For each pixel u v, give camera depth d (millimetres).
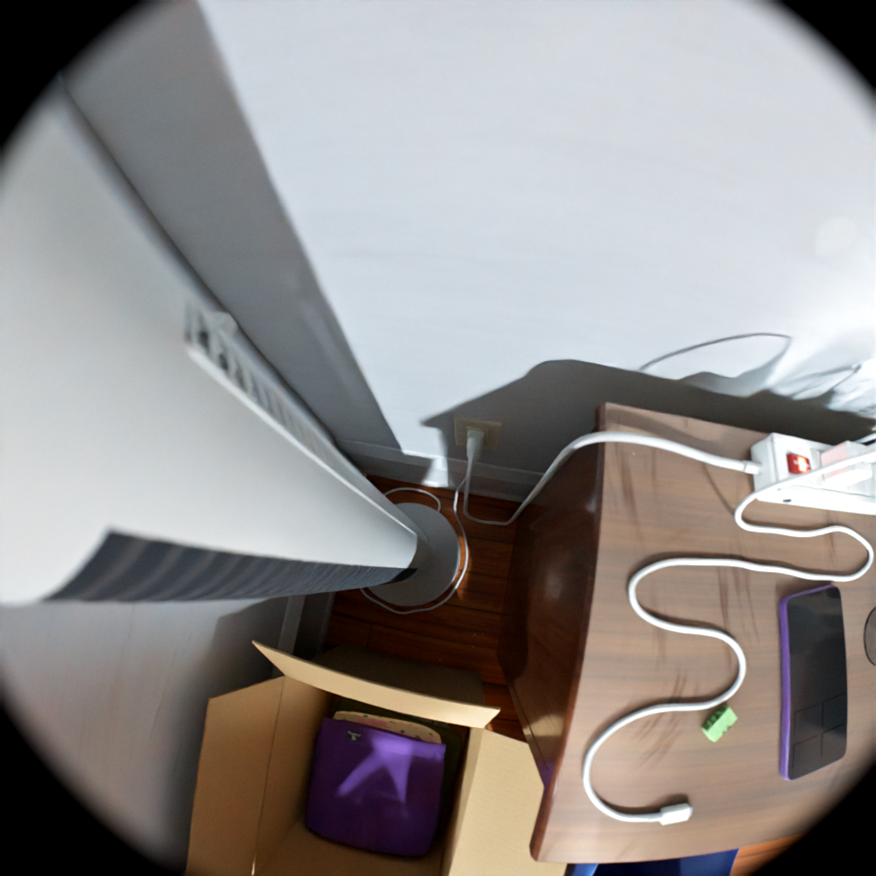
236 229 238
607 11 86
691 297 224
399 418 558
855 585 194
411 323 329
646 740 170
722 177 139
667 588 213
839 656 166
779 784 138
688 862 283
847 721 142
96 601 78
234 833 279
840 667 163
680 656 192
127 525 68
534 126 146
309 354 417
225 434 101
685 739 166
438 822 483
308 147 171
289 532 150
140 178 185
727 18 72
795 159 113
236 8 91
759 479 230
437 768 497
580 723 179
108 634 219
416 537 531
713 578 212
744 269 187
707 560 215
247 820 310
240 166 183
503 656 571
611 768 164
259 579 147
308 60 121
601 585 217
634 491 242
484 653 714
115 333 58
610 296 247
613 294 244
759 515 228
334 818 442
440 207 206
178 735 287
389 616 752
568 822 149
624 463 251
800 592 196
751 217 153
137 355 65
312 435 192
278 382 487
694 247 187
